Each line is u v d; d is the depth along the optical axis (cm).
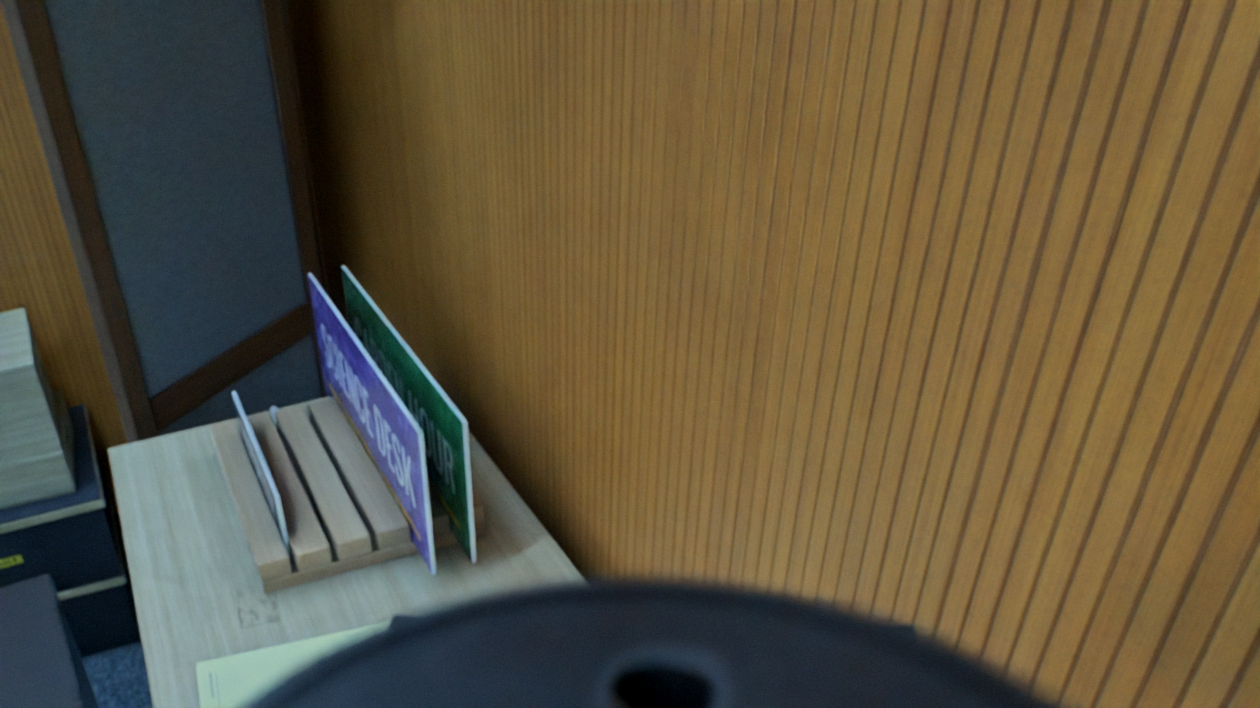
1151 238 40.2
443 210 122.5
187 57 129.0
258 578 106.6
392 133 134.4
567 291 94.3
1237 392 38.6
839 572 65.4
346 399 121.8
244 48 136.3
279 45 140.5
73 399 254.3
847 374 59.7
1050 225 44.4
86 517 219.2
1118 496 44.6
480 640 7.4
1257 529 39.2
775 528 71.2
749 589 7.5
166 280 136.0
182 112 130.6
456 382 135.4
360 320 123.3
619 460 92.9
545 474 112.1
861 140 53.9
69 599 228.6
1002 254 47.2
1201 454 40.5
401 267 146.9
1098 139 41.3
